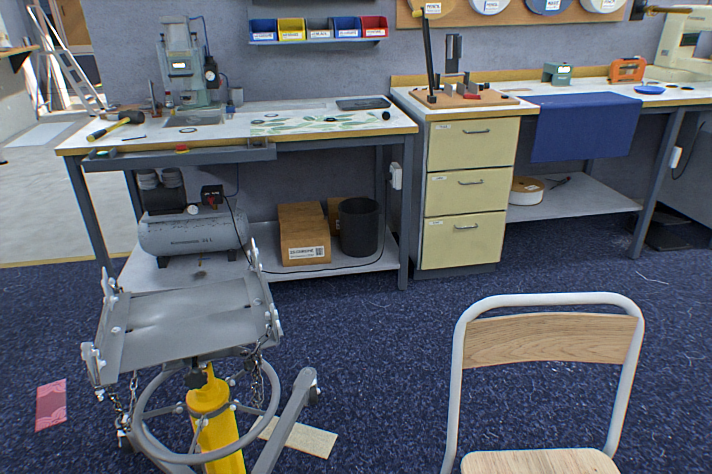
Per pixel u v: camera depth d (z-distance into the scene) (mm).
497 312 2179
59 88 6025
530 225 2968
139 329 956
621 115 2087
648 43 2631
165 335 938
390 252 2382
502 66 2557
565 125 2065
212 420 1069
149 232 2190
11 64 5267
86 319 2195
